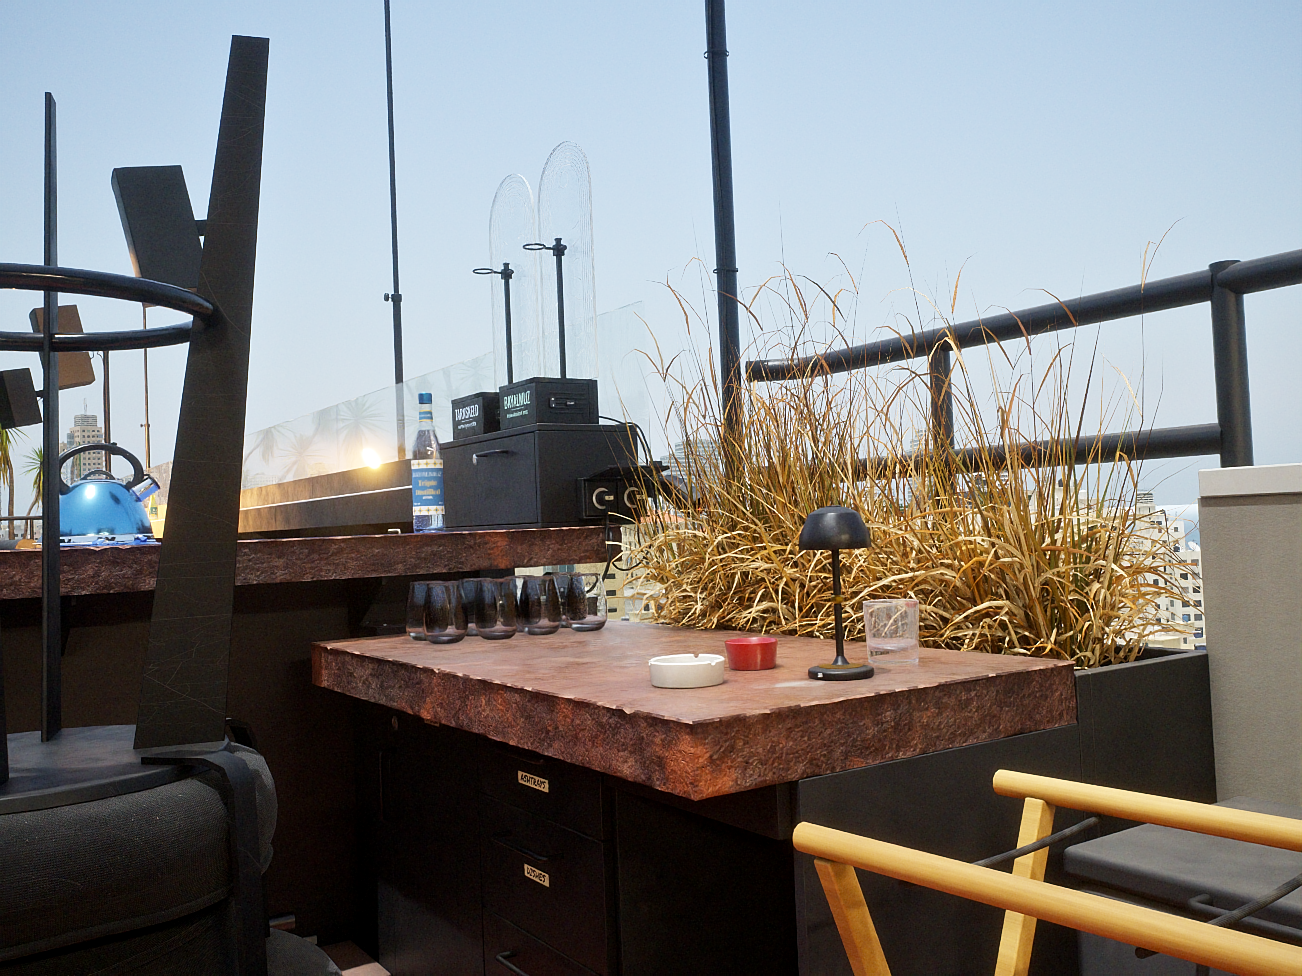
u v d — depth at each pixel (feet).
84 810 2.871
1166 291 6.256
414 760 7.515
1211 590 5.948
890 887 4.645
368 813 8.453
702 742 4.191
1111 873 4.667
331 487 14.627
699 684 4.992
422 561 8.143
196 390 3.512
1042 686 5.241
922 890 4.742
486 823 6.610
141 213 20.785
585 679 5.428
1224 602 5.891
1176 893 4.431
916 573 6.288
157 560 7.179
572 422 9.253
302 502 14.013
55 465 3.872
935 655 5.795
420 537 8.140
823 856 3.488
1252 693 5.776
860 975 3.585
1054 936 5.178
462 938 6.913
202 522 3.501
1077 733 5.345
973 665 5.360
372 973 7.942
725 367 8.841
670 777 4.289
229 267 3.558
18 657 7.522
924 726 4.819
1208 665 5.957
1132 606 5.763
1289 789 5.629
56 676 3.779
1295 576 5.591
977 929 4.908
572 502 9.032
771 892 6.027
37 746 3.525
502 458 9.414
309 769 8.519
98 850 2.823
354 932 8.637
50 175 3.939
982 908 4.932
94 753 3.370
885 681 4.961
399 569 8.043
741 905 5.916
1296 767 5.600
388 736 7.909
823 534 5.066
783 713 4.398
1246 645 5.798
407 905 7.652
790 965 6.070
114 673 7.831
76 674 7.704
